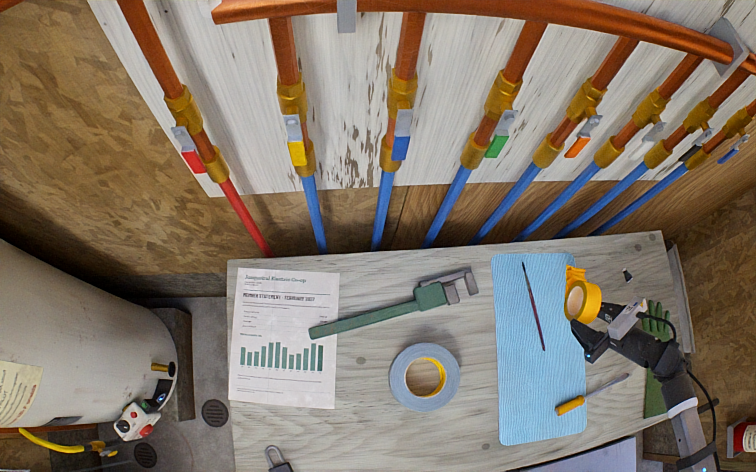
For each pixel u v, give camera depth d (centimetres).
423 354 77.7
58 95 43.9
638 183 89.8
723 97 43.2
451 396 75.0
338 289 86.0
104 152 59.6
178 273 132.3
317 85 49.8
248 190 75.4
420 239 116.9
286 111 44.0
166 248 107.5
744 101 51.1
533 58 46.5
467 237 118.7
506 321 84.9
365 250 122.4
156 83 44.6
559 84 51.4
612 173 79.3
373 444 75.5
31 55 35.5
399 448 75.4
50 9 30.5
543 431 76.8
